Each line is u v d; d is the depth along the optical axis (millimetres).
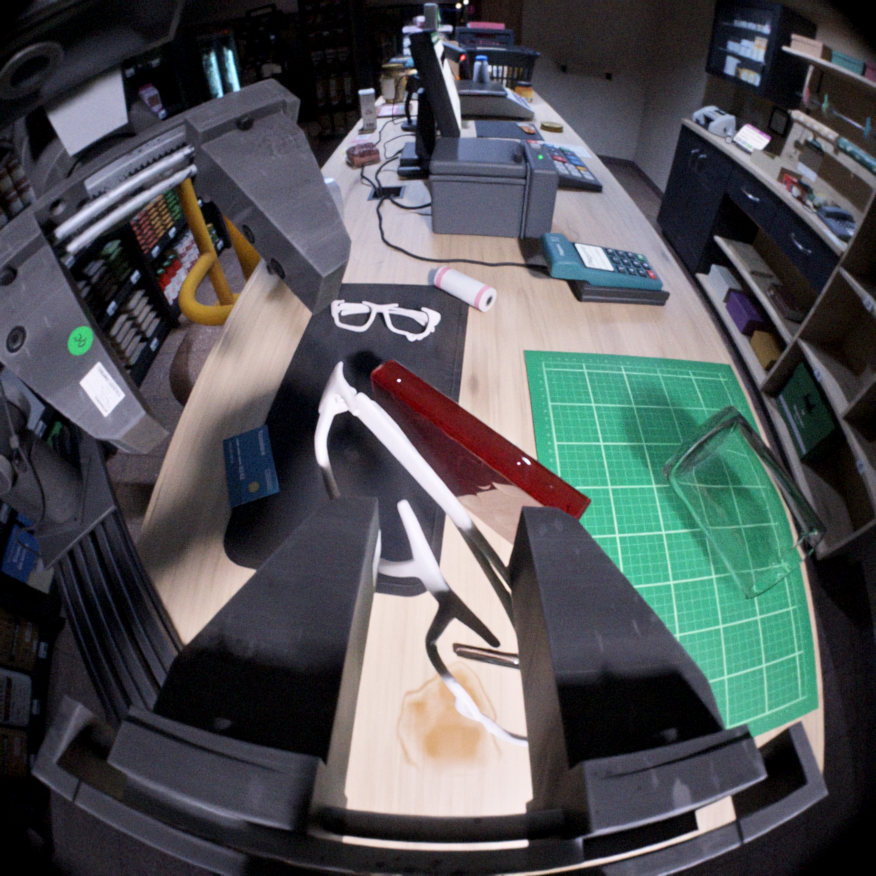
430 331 504
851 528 1104
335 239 113
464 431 299
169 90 1485
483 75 1144
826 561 1138
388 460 403
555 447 408
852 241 823
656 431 415
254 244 127
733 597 305
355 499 110
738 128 1509
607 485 382
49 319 78
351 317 525
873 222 725
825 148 989
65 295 80
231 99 103
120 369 92
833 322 1127
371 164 873
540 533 102
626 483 382
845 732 701
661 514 361
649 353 486
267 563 88
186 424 442
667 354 485
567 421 426
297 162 114
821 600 1052
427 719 273
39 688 844
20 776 550
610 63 2452
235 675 62
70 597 289
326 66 3237
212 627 70
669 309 538
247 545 354
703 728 52
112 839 599
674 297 556
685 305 545
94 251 1426
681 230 2110
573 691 63
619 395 444
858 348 1100
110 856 544
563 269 501
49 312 78
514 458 287
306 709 58
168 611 317
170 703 53
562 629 76
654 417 426
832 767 633
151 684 252
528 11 2159
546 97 2850
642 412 430
